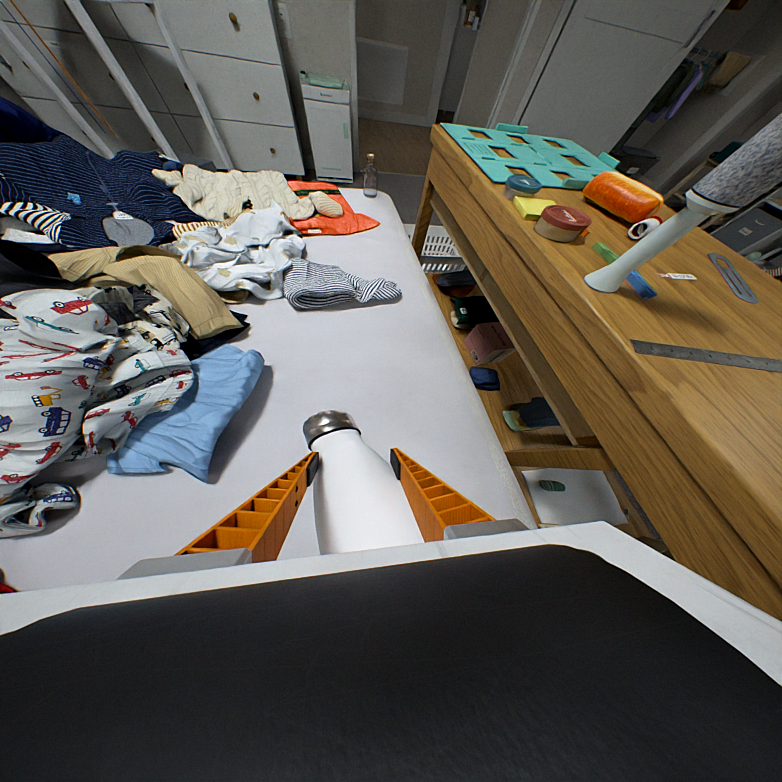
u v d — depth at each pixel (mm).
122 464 265
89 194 488
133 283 339
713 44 2001
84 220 430
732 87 2055
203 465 261
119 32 1031
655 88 1783
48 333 237
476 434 349
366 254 536
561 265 332
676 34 1542
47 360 229
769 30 1864
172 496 265
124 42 1056
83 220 428
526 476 650
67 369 232
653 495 264
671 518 251
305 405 338
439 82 2571
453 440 339
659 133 2544
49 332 239
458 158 513
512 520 74
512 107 1759
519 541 53
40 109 1199
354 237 564
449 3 2120
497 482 317
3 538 231
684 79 1928
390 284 475
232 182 589
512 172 495
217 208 531
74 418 238
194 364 336
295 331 402
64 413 230
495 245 449
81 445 262
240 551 60
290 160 1546
